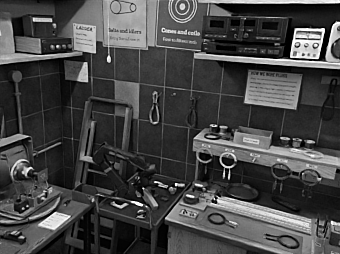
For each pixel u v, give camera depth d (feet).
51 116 8.924
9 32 6.969
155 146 8.346
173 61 7.578
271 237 5.979
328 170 6.088
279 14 6.506
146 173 6.882
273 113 7.007
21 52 7.364
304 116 6.793
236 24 5.968
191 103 7.598
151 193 7.544
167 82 7.768
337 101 6.502
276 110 6.968
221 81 7.267
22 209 6.287
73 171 9.635
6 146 6.788
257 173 7.477
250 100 7.097
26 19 7.149
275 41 5.788
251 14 6.695
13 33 7.498
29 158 7.330
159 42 7.584
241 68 7.026
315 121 6.740
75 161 9.507
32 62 8.078
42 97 8.530
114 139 8.787
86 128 8.729
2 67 7.374
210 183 7.761
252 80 6.977
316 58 5.701
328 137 6.725
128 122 8.223
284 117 6.945
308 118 6.774
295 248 5.748
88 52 8.409
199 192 7.150
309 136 6.854
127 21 7.764
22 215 6.241
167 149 8.230
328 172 6.097
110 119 8.672
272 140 7.059
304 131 6.866
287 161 6.324
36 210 6.552
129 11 7.682
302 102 6.748
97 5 7.975
